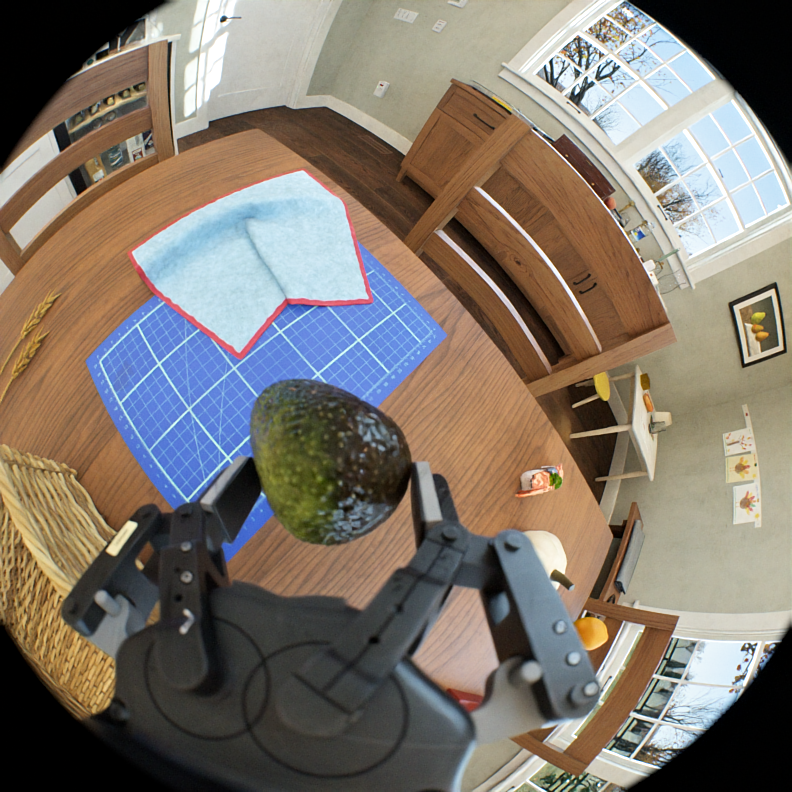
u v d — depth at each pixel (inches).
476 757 17.91
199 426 6.50
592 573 12.83
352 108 55.75
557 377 17.03
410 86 42.15
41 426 3.34
